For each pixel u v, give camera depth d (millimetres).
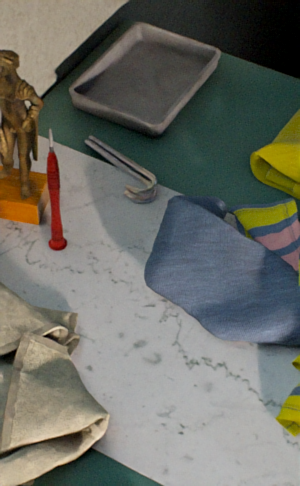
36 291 676
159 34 897
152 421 602
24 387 580
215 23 1238
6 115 657
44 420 565
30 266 693
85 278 687
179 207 693
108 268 695
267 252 689
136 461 580
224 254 673
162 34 895
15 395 573
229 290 661
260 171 778
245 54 1438
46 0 786
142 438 592
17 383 580
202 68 882
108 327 655
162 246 675
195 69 880
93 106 816
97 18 893
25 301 631
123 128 816
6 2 728
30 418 564
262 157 778
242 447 591
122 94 847
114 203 746
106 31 924
